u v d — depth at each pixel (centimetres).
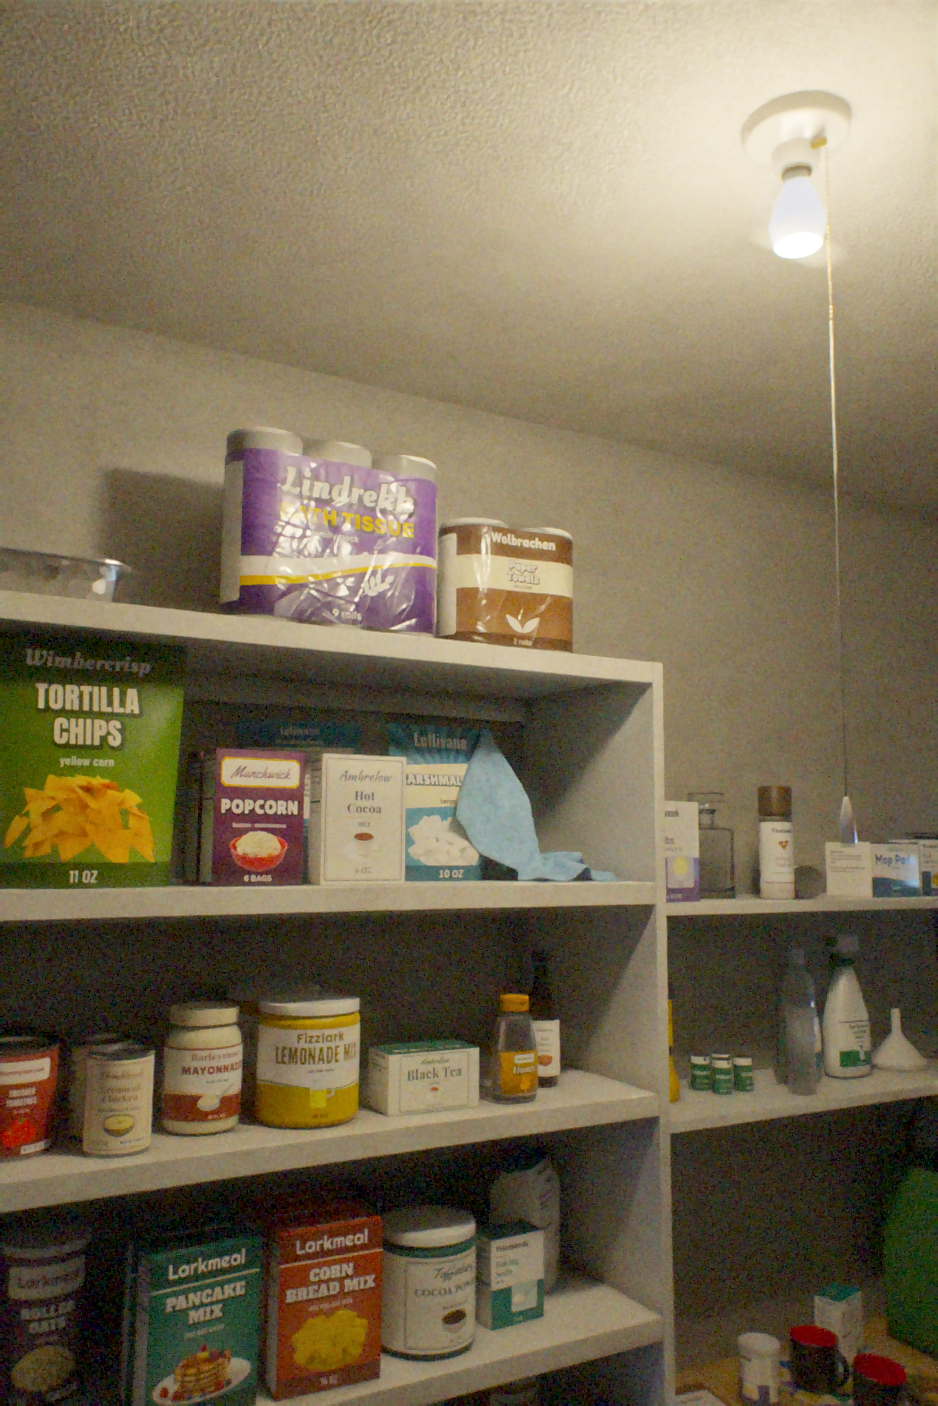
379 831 149.4
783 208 121.8
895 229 145.6
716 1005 219.4
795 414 207.2
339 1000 148.7
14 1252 134.6
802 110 119.6
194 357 179.6
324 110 122.8
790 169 123.4
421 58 114.7
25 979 157.8
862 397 199.3
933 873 228.4
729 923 223.3
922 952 250.3
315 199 139.5
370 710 185.1
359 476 163.4
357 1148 139.5
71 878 129.7
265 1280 141.2
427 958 189.2
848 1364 196.0
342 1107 143.2
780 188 136.7
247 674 173.7
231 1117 140.2
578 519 214.9
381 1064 150.9
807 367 187.0
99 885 131.1
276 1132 139.7
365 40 112.2
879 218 143.1
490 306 166.5
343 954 181.8
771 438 219.3
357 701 184.1
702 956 218.9
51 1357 133.9
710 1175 214.3
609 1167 172.1
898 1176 222.3
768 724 234.2
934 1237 214.2
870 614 253.4
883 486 248.0
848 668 248.0
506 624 173.6
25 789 130.1
